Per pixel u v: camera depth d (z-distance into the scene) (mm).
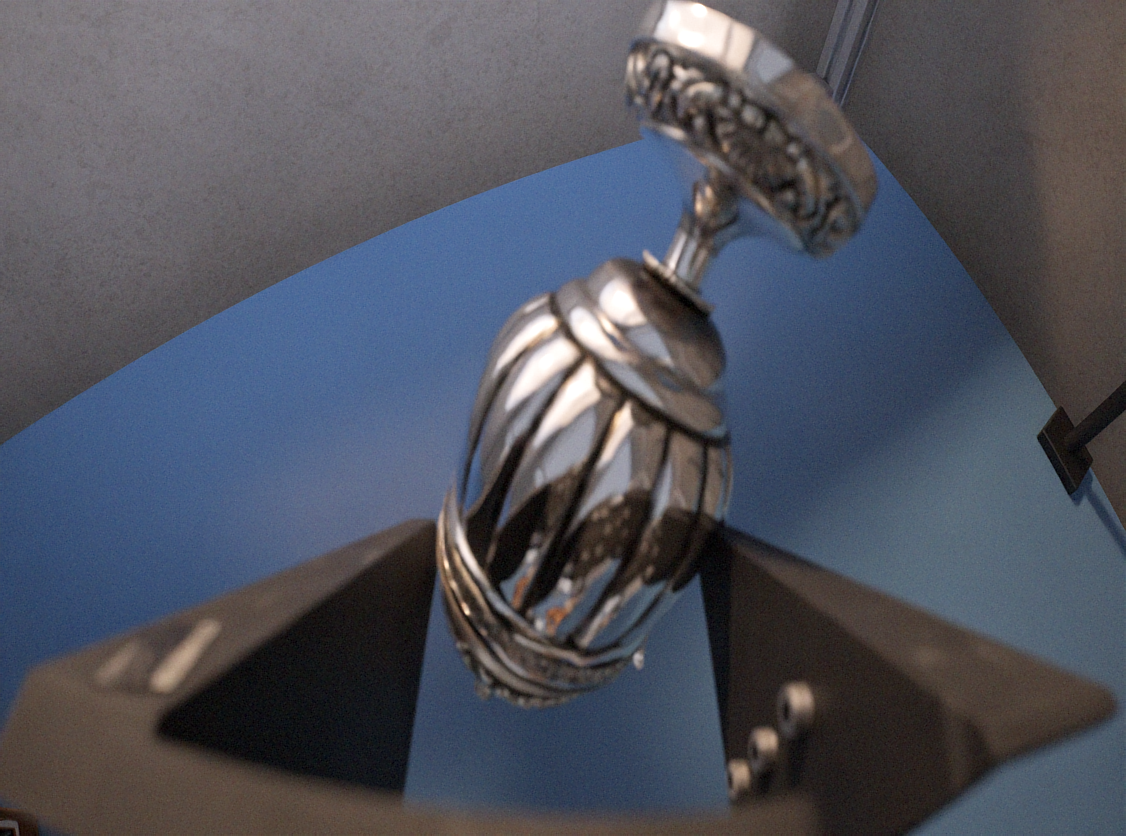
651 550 93
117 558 311
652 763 286
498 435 97
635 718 297
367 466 358
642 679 307
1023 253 486
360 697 76
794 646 71
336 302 420
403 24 409
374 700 82
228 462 352
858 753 51
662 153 109
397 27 409
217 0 314
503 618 103
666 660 313
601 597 97
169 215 401
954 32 484
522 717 295
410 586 105
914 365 425
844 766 53
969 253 561
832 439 386
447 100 484
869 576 339
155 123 343
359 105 441
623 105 590
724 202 98
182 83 338
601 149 623
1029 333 503
